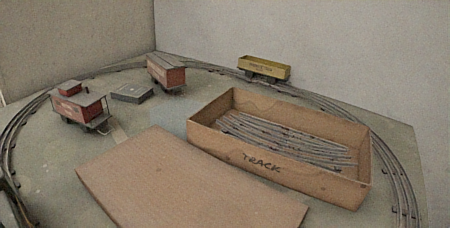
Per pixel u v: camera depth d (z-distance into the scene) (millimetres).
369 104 546
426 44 401
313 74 609
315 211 281
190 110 501
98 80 632
